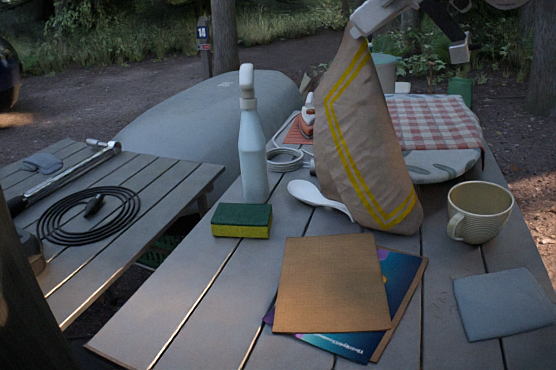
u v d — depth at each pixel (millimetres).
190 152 1244
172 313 410
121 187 791
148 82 4999
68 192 757
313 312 404
